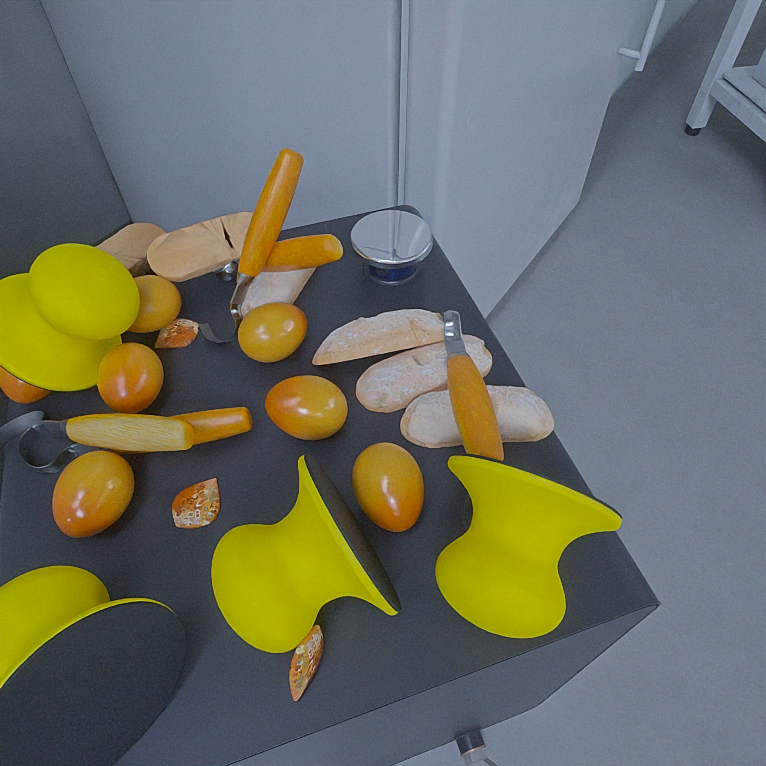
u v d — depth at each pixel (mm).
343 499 370
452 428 400
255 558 295
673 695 671
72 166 931
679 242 1165
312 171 694
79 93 878
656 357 982
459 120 559
